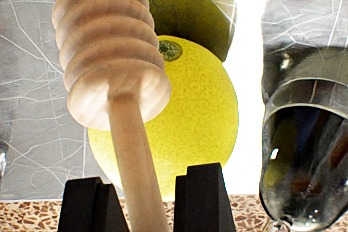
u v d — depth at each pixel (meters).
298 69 0.490
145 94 0.181
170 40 0.444
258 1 0.453
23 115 0.527
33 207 2.139
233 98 0.448
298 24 0.464
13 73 0.500
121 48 0.178
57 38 0.190
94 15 0.185
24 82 0.505
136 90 0.179
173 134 0.431
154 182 0.169
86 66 0.179
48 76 0.501
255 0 0.453
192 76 0.433
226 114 0.442
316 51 0.479
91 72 0.175
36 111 0.523
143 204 0.165
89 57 0.178
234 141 0.456
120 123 0.176
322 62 0.485
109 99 0.179
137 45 0.179
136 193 0.166
